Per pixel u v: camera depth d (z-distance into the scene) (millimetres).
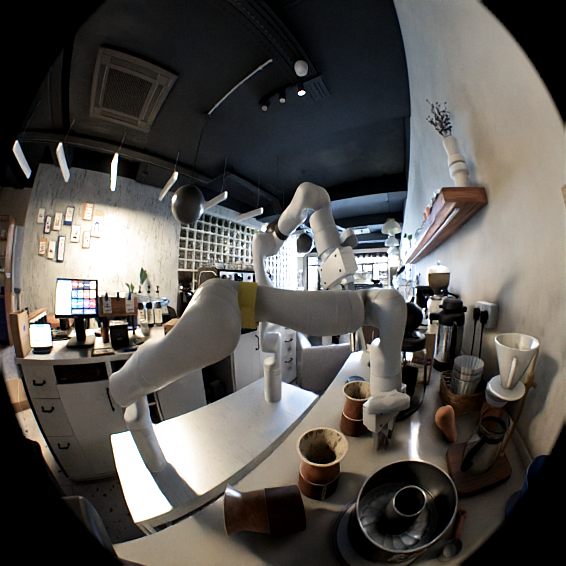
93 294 633
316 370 1633
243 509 136
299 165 3121
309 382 1626
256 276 749
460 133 442
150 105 985
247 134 1860
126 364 249
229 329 215
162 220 2838
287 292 287
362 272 10077
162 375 229
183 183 2765
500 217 297
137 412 292
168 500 181
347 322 269
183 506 189
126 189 2089
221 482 317
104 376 528
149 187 2509
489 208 367
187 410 1000
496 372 272
